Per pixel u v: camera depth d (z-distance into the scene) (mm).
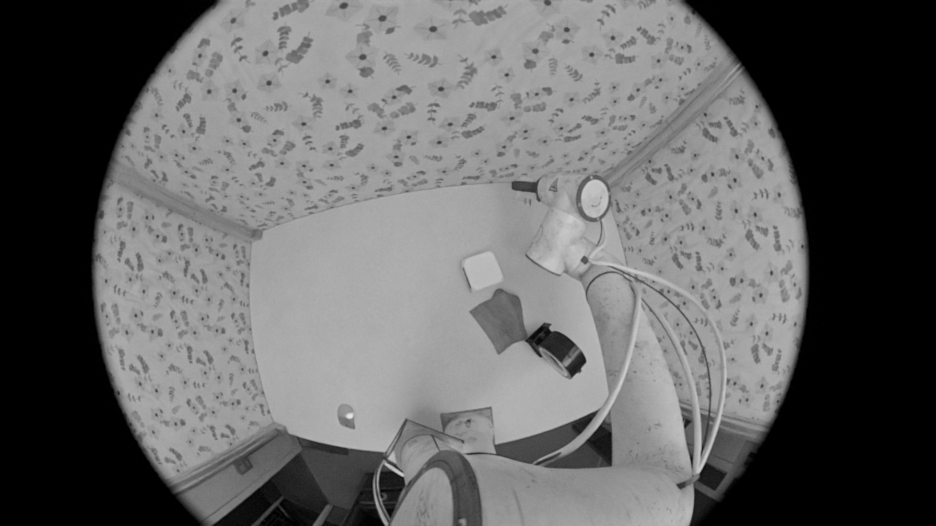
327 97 221
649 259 461
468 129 376
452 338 542
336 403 500
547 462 90
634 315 165
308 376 512
